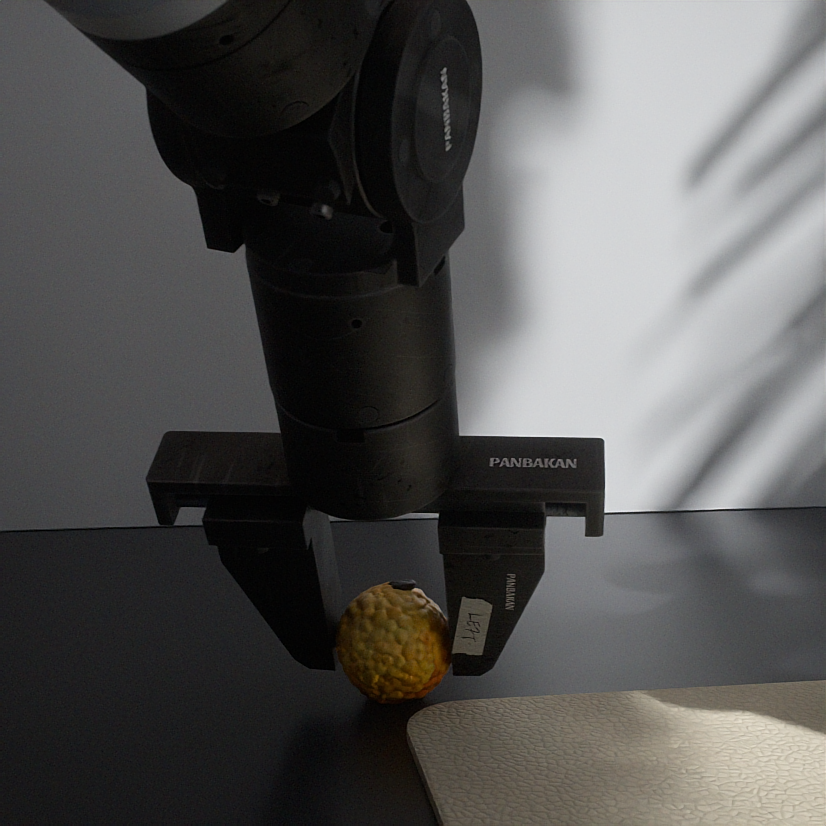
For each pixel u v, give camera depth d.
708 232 0.729
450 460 0.373
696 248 0.729
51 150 0.660
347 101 0.275
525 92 0.698
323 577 0.420
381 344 0.327
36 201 0.663
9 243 0.664
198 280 0.684
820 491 0.767
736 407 0.749
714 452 0.751
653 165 0.717
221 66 0.237
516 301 0.716
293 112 0.260
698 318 0.736
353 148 0.281
